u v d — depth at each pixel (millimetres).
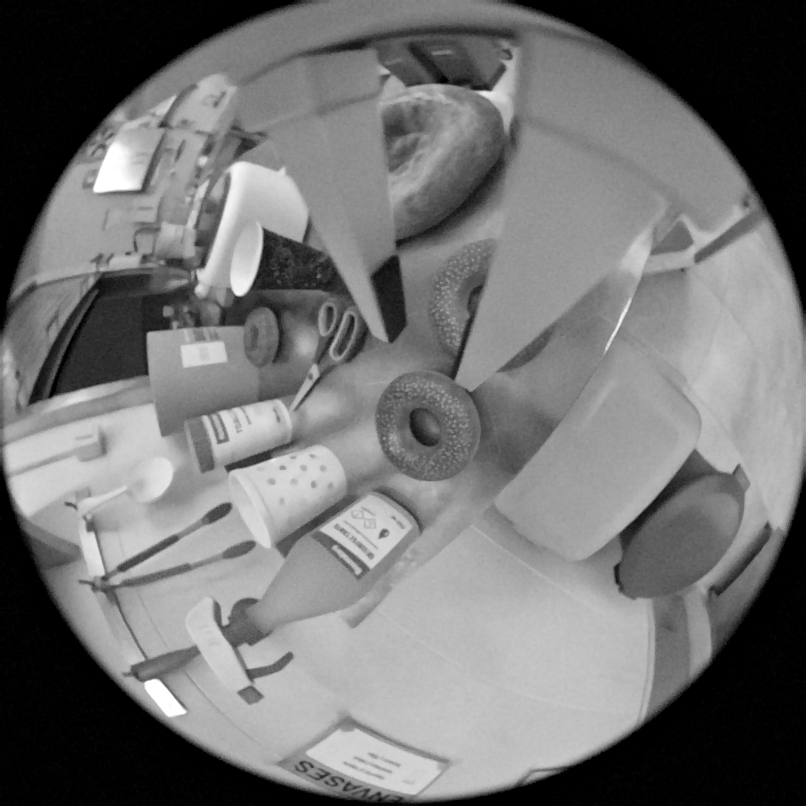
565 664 220
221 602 199
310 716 101
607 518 342
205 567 228
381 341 250
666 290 548
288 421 373
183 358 296
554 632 301
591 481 360
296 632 217
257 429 325
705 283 401
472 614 331
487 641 281
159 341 269
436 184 143
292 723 79
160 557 190
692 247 340
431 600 341
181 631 122
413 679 199
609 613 341
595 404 345
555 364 165
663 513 274
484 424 206
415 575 379
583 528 373
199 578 208
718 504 171
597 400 342
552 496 407
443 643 268
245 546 259
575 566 496
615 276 124
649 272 505
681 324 535
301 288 255
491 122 107
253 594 237
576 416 369
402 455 219
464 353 58
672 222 184
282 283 224
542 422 178
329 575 171
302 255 221
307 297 305
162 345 271
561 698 138
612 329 135
